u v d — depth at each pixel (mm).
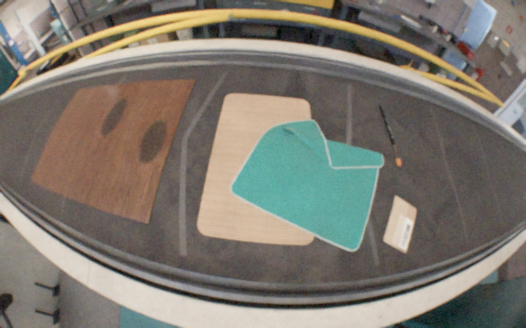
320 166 418
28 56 4306
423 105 532
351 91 540
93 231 342
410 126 480
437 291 213
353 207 372
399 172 408
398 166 416
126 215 363
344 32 2034
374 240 335
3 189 327
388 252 319
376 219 357
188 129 471
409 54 1982
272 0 1371
